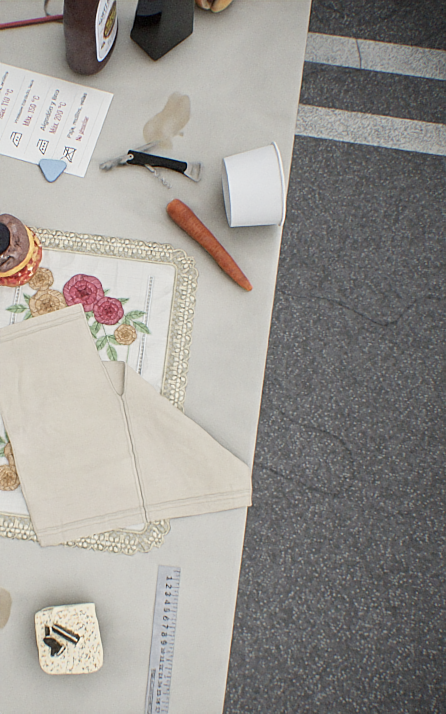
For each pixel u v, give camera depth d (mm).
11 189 1054
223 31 1112
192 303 1011
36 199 1050
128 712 889
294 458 1861
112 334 1001
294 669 1744
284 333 1939
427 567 1796
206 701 892
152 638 908
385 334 1936
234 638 1761
